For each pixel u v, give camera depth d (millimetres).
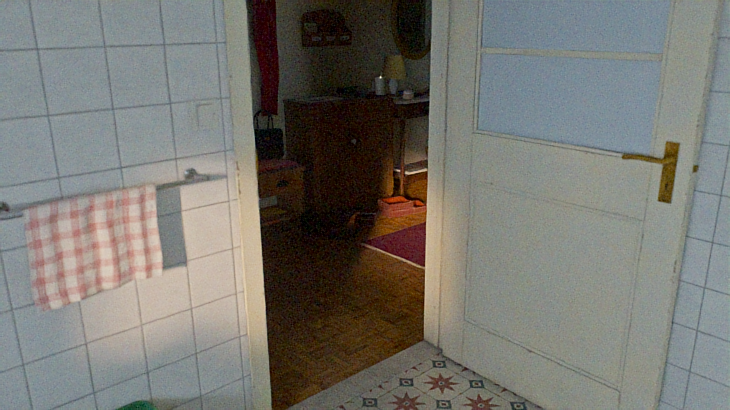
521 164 2128
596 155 1906
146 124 1574
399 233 4150
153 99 1572
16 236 1426
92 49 1447
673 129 1713
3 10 1310
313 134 4176
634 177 1827
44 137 1419
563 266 2090
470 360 2519
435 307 2663
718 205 1815
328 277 3467
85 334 1589
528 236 2176
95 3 1429
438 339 2699
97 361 1627
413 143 5370
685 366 1992
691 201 1870
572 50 1901
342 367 2571
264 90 4163
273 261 3703
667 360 2034
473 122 2256
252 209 1837
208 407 1905
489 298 2378
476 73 2197
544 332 2209
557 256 2100
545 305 2181
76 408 1617
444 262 2580
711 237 1848
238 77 1708
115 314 1632
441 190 2492
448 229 2461
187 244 1730
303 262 3684
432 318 2709
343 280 3426
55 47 1393
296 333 2853
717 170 1797
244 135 1762
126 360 1683
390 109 4614
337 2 4485
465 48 2210
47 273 1410
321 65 4514
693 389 1988
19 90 1363
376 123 4562
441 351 2685
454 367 2565
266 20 3991
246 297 1895
